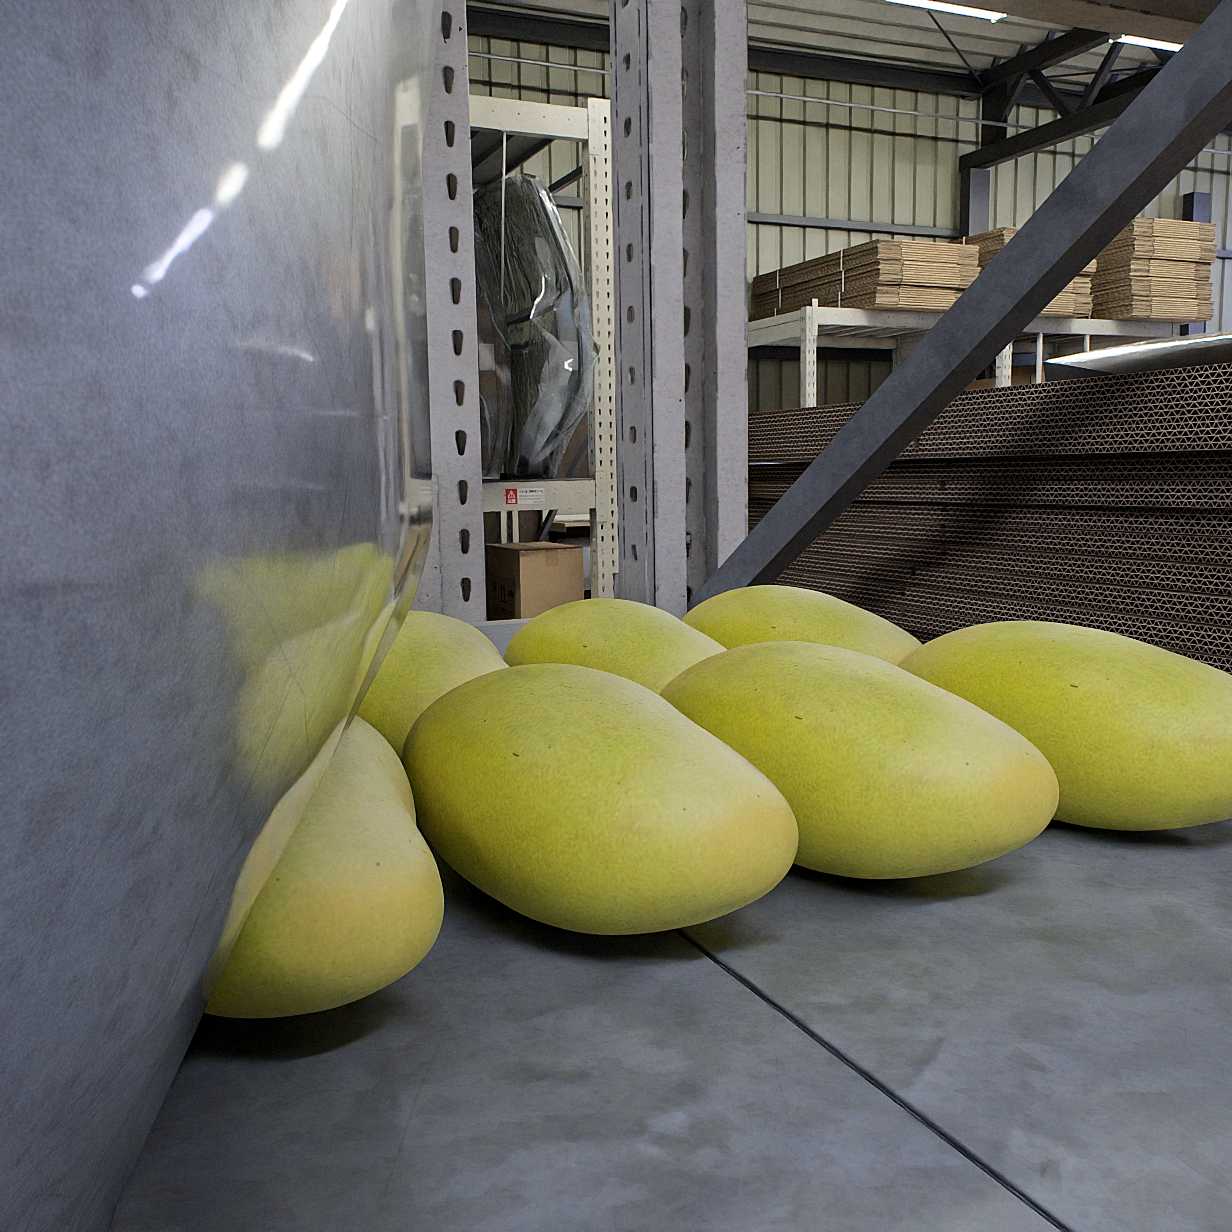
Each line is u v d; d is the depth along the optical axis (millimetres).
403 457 179
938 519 921
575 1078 240
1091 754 362
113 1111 136
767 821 276
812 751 323
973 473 873
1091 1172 206
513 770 292
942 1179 204
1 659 78
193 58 97
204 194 99
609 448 4572
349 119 136
